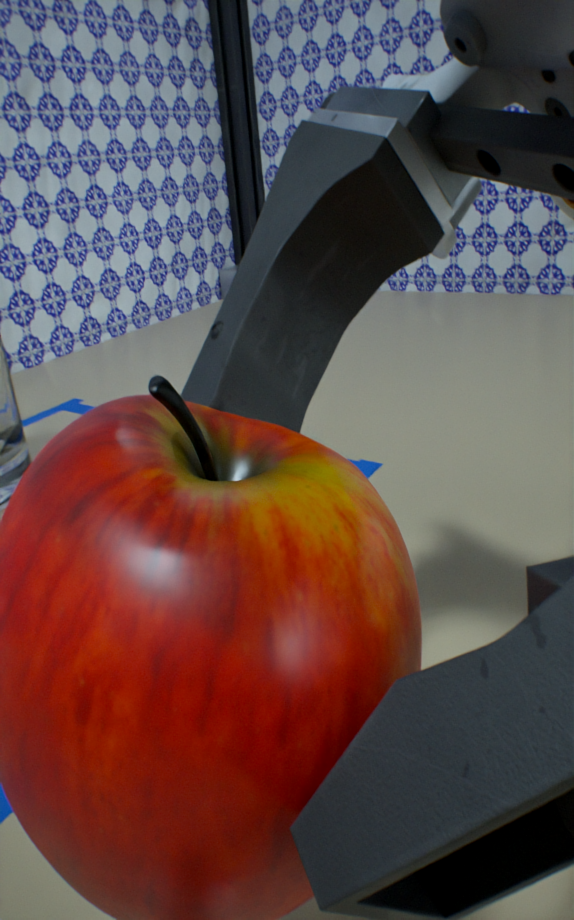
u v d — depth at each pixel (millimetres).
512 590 233
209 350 136
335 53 743
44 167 626
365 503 86
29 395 546
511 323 584
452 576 245
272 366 137
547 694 56
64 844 75
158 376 83
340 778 68
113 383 550
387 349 549
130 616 69
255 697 68
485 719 59
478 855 76
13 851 160
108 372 586
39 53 607
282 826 71
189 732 67
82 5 639
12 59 585
